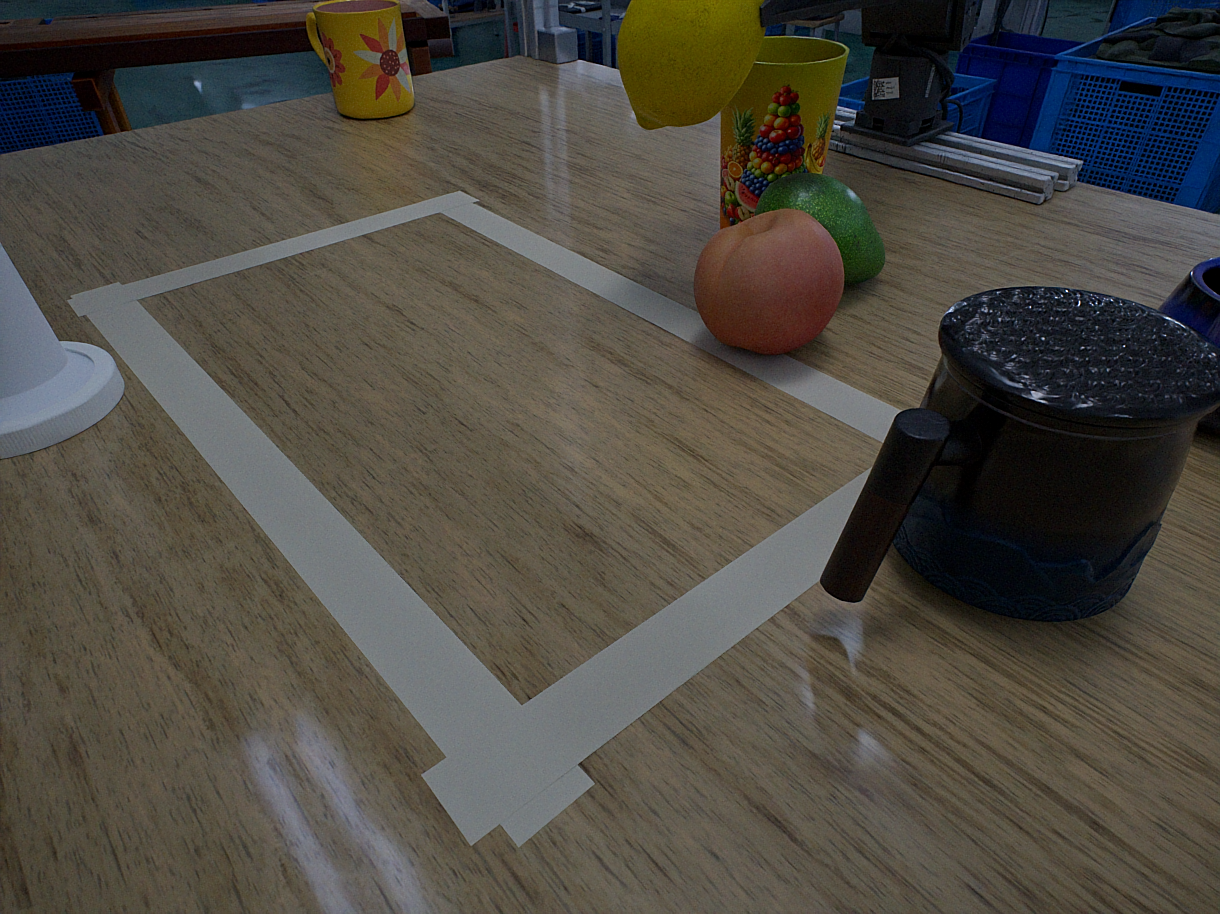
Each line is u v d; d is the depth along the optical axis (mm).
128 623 316
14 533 358
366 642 305
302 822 251
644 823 247
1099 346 265
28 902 235
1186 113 2556
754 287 412
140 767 267
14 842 249
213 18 1861
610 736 271
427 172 726
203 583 332
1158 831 243
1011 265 548
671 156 746
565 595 321
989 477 271
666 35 406
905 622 307
